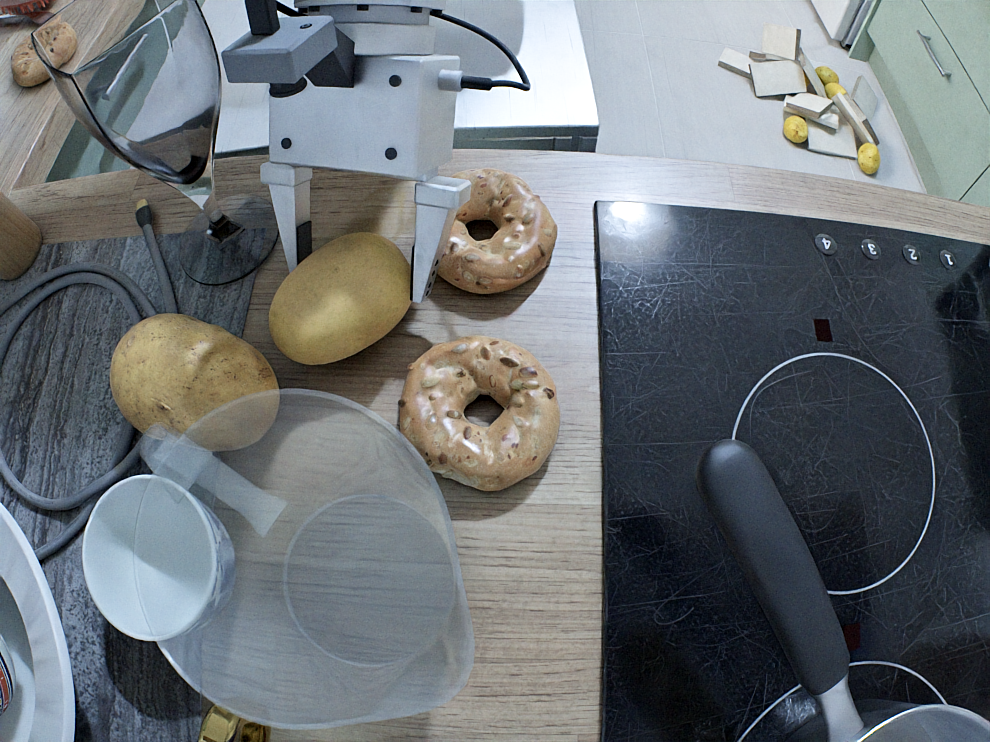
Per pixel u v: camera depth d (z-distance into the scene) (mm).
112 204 416
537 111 525
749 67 1665
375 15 256
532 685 292
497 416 350
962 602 291
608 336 362
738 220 397
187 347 292
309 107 285
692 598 303
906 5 1414
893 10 1488
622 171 419
